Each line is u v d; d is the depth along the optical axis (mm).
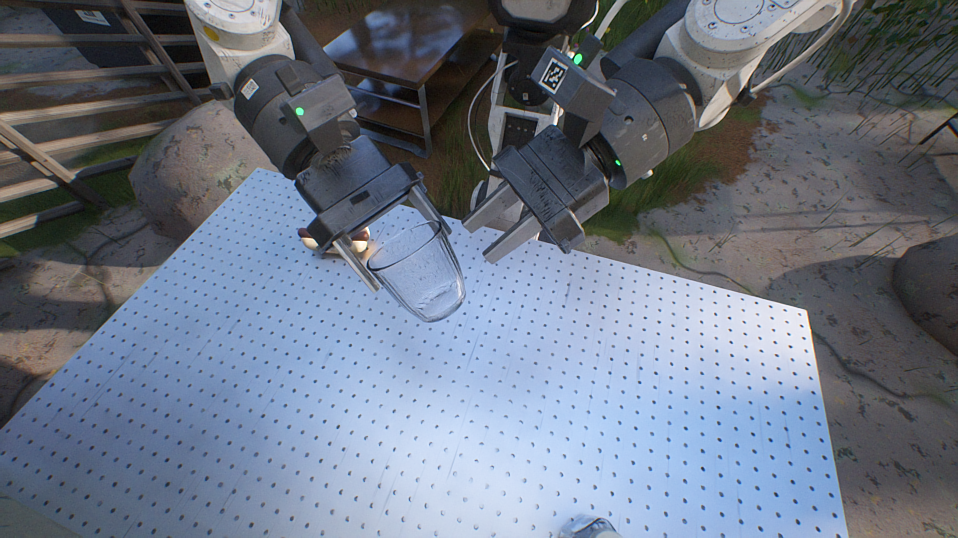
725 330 645
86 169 1729
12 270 1596
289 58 327
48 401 586
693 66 275
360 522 494
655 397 582
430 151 1975
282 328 654
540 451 540
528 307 673
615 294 687
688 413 568
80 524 495
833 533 484
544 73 233
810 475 521
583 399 581
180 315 669
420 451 542
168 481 522
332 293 693
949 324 1320
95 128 2157
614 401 579
